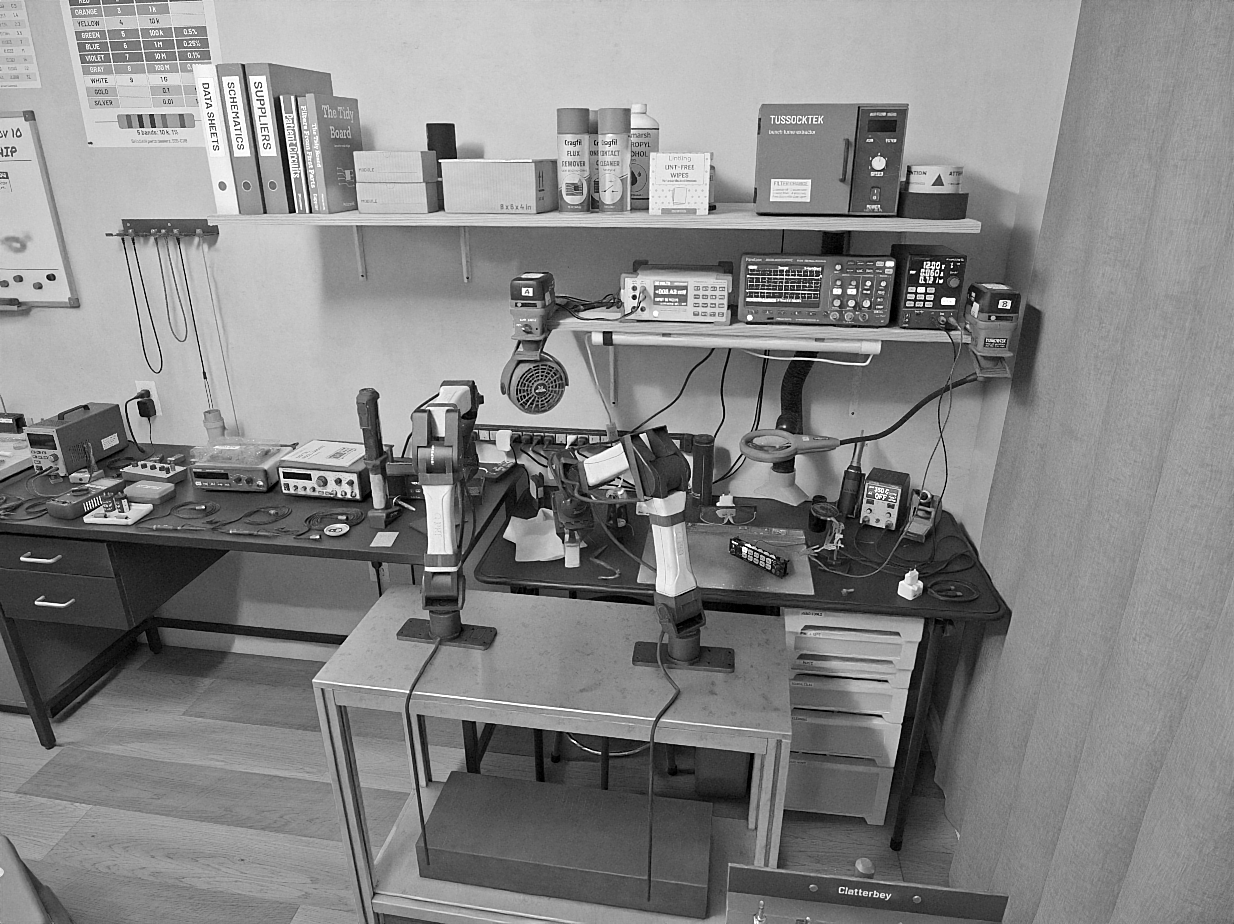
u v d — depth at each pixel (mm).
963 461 2146
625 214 1583
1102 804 1167
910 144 1874
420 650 1575
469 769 2081
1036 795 1424
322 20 1966
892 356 2069
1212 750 894
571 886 1677
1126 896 1043
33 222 2283
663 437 1483
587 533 1822
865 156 1463
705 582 1802
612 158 1540
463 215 1580
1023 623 1536
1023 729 1570
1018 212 1873
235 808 2121
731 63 1867
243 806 2128
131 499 2081
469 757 2064
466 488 1611
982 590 1768
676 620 1480
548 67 1930
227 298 2293
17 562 2052
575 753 2323
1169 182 1040
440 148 1862
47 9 2054
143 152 2164
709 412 2203
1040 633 1495
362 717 2471
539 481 2125
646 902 1658
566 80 1935
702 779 2142
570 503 1691
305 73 1682
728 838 1849
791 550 1943
